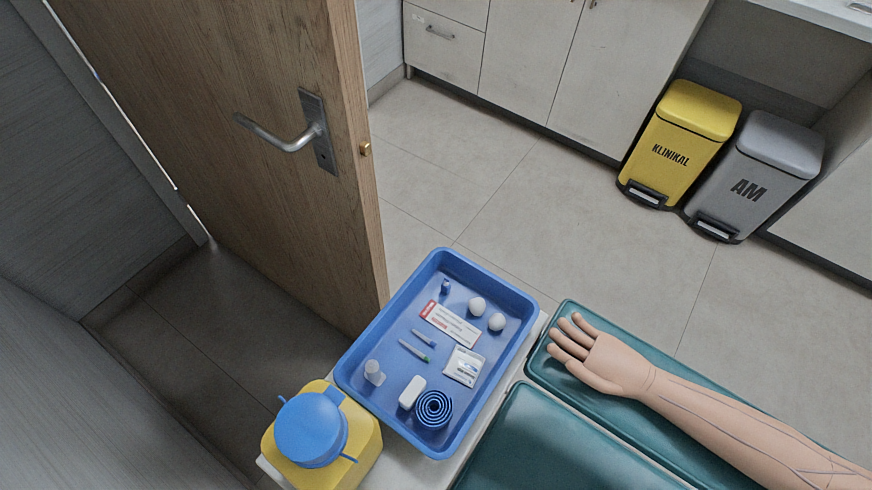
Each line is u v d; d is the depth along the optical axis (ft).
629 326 5.093
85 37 3.107
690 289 5.392
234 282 5.276
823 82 5.508
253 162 2.826
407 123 6.950
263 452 1.474
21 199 3.591
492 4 5.613
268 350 4.815
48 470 1.583
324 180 2.369
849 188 4.598
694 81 6.550
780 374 4.808
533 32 5.550
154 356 4.737
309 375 4.675
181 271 5.340
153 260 5.077
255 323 4.989
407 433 1.808
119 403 3.121
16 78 3.158
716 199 5.478
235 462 4.180
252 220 3.852
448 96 7.355
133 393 3.732
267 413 4.443
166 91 2.875
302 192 2.681
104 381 3.337
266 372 4.678
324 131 1.965
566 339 2.132
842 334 5.098
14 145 3.359
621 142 5.906
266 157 2.634
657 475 2.751
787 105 6.023
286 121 2.152
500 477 2.708
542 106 6.267
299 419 1.366
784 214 5.235
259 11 1.652
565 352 2.185
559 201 6.130
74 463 1.790
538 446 2.814
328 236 2.957
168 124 3.362
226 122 2.625
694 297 5.330
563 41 5.397
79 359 3.334
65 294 4.354
